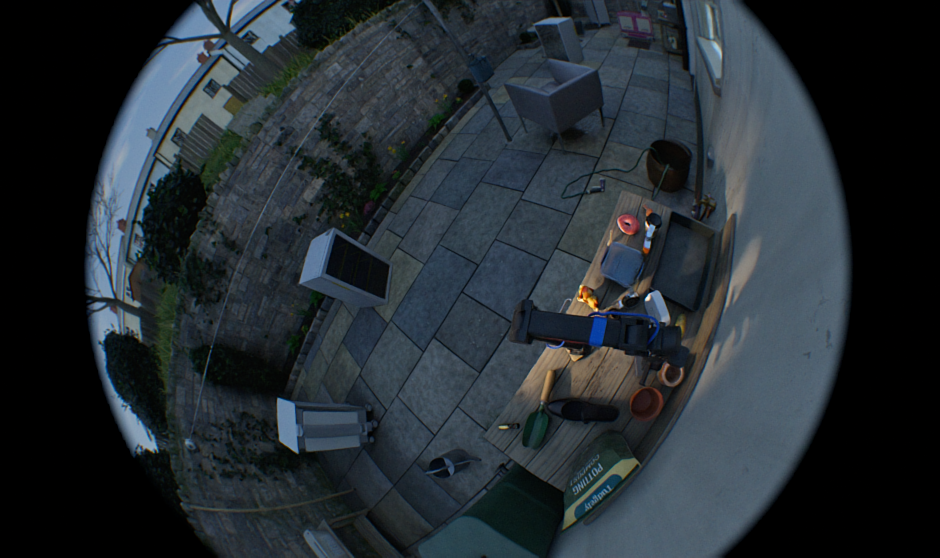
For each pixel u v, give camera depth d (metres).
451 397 1.771
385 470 1.716
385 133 2.989
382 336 2.340
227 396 1.791
